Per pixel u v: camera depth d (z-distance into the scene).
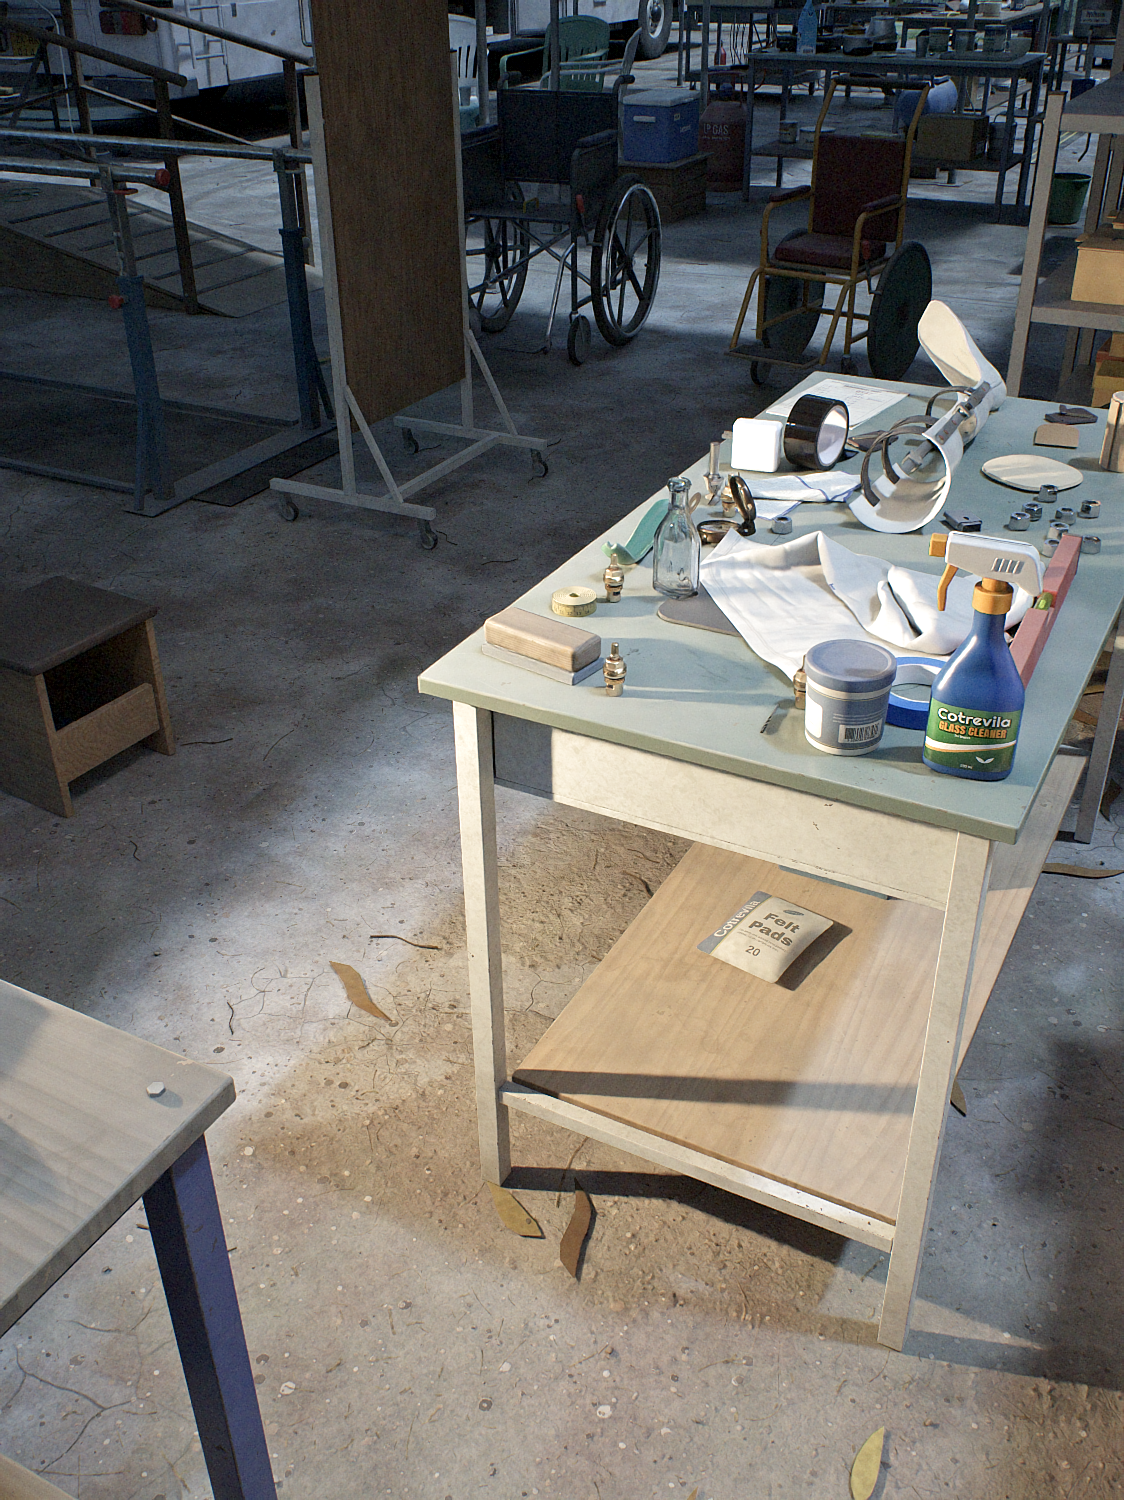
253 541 3.766
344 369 3.579
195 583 3.537
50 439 4.488
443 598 3.445
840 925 2.049
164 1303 1.716
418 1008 2.170
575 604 1.587
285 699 3.017
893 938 2.022
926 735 1.297
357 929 2.338
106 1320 1.696
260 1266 1.761
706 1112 1.737
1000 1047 2.082
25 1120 0.889
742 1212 1.826
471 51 8.962
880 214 4.703
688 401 4.767
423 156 3.663
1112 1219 1.808
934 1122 1.458
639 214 7.440
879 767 1.313
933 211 7.602
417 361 3.858
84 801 2.682
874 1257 1.763
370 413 3.721
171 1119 0.888
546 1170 1.890
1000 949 1.998
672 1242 1.787
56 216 6.379
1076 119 2.518
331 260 3.432
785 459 2.035
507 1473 1.525
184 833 2.585
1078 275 2.708
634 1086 1.776
